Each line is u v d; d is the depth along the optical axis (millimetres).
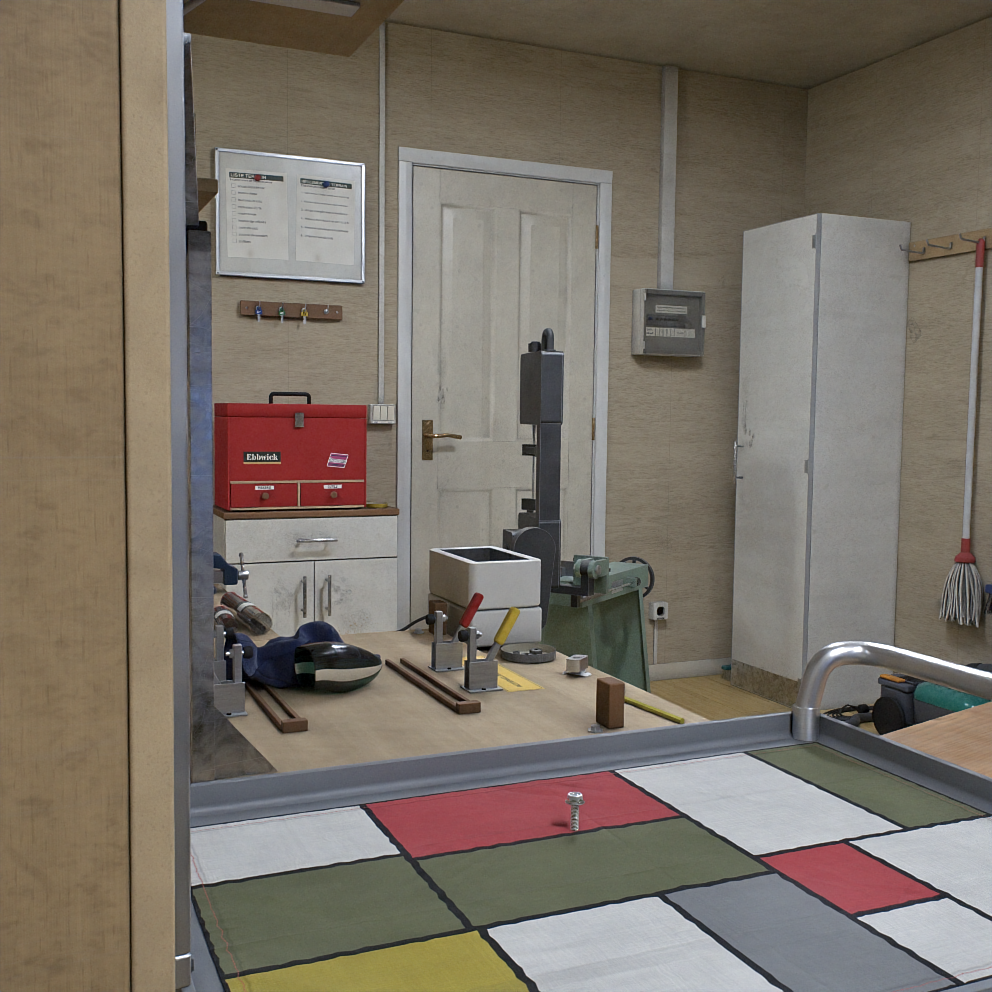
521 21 3954
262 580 3608
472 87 4127
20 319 288
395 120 4017
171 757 312
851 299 4124
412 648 1601
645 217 4463
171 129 364
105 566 301
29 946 300
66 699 299
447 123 4097
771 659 4326
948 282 4053
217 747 1025
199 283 981
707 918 660
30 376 290
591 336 4405
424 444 4148
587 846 767
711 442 4670
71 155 290
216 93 3758
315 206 3901
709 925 651
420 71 4041
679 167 4510
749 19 3909
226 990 572
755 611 4414
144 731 308
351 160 3962
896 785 903
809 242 4078
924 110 4146
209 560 1002
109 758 305
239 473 3558
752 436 4411
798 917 663
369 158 3988
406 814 823
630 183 4425
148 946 313
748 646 4460
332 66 3911
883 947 627
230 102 3779
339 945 621
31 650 295
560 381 3326
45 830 299
